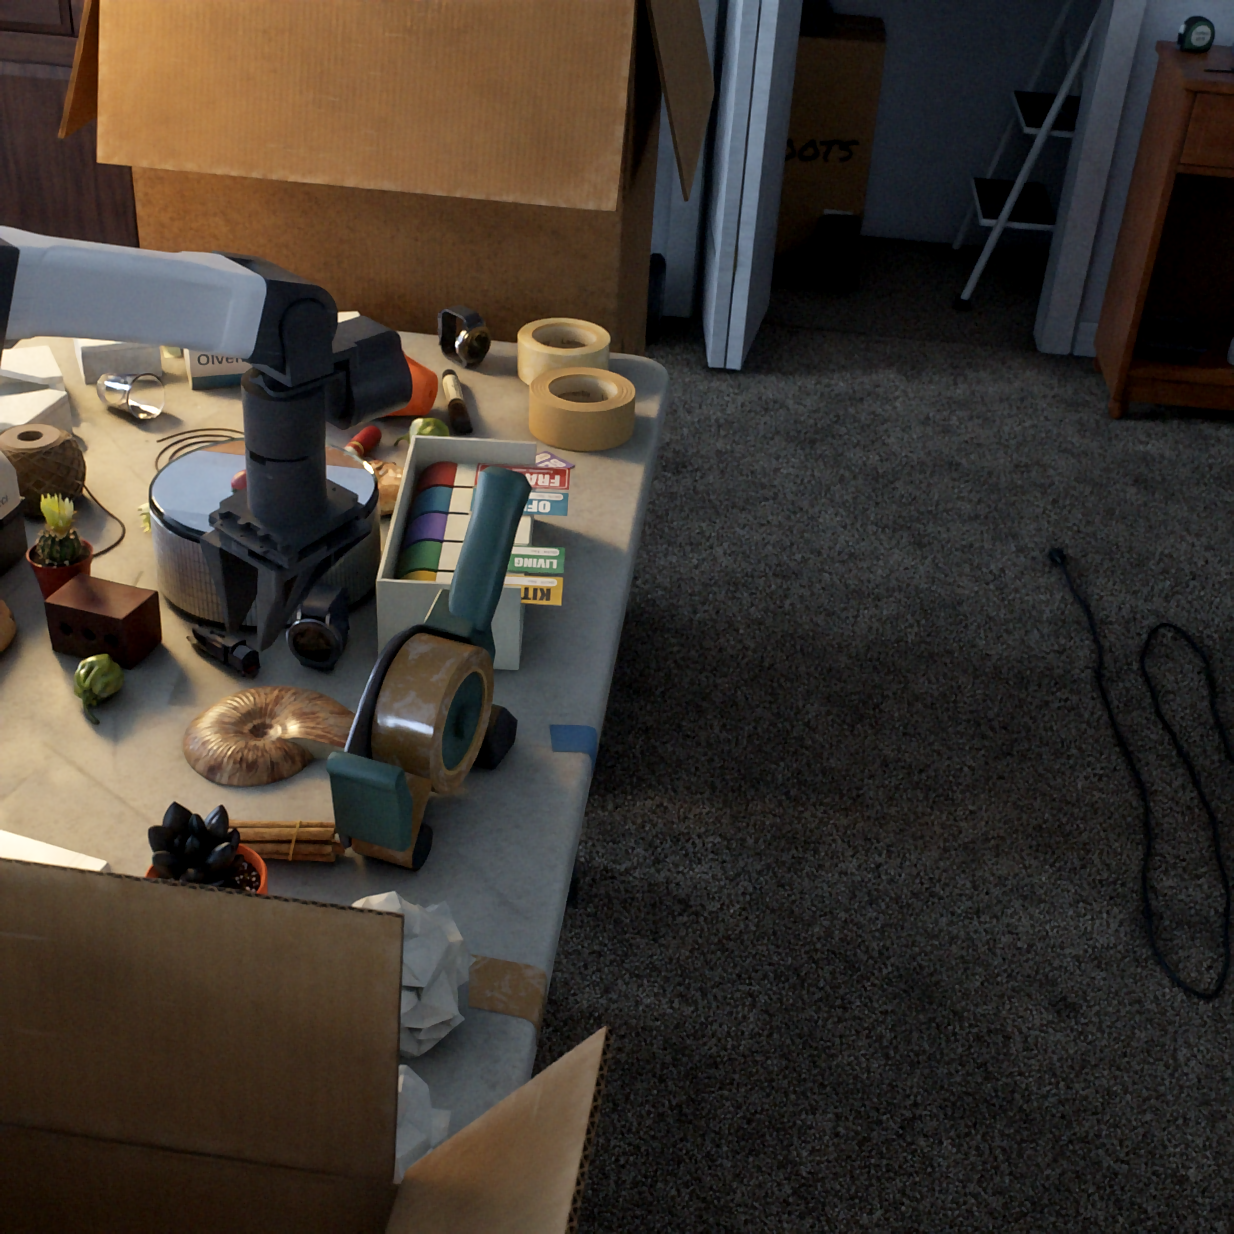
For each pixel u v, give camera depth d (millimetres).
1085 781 2576
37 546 1423
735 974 2172
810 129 4206
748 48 3395
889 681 2779
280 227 2033
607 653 1453
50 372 1749
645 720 2641
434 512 1519
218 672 1387
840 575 3075
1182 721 2736
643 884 2308
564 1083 634
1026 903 2326
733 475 3376
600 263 2020
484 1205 619
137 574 1509
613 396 1822
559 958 2174
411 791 1181
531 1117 637
